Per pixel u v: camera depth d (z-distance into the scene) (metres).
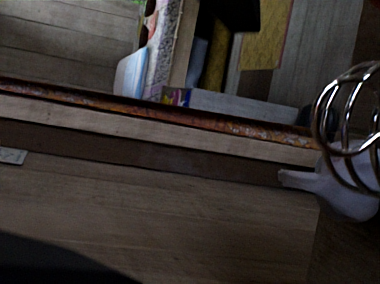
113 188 1.185
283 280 0.748
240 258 0.821
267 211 1.270
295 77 2.369
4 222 0.768
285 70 2.490
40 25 4.182
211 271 0.727
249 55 3.011
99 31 4.312
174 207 1.105
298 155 1.684
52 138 1.493
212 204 1.221
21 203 0.896
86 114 1.484
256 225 1.093
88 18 4.275
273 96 2.580
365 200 0.320
